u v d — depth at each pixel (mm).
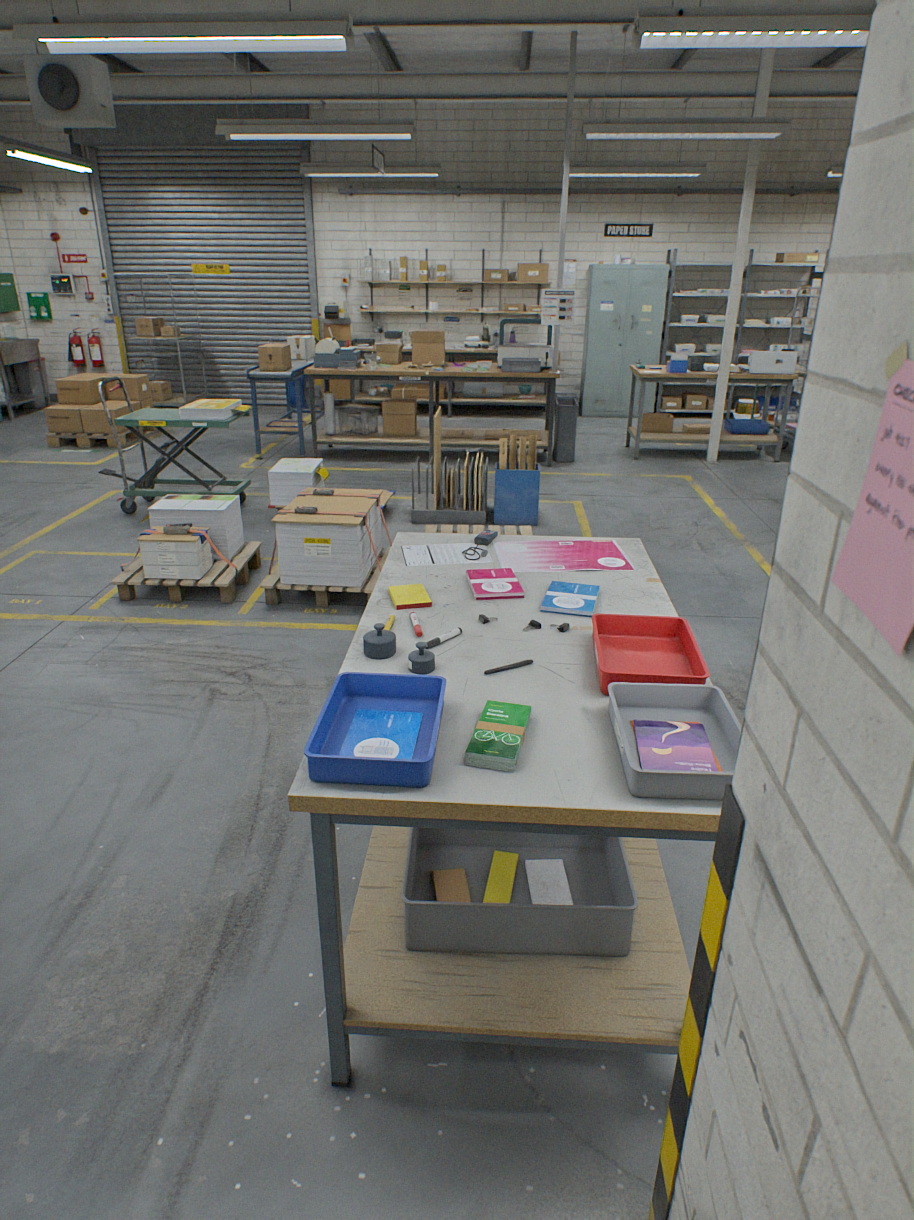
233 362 10622
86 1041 1921
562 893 2059
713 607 4432
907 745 623
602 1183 1630
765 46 3609
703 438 7803
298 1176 1639
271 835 2624
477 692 1814
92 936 2223
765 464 7737
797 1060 824
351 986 1813
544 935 1874
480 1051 1904
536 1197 1605
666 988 1814
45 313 10503
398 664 1940
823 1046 758
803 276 9807
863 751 697
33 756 3039
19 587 4640
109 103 6235
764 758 952
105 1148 1688
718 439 7672
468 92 8248
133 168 9756
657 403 10081
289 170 9663
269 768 2976
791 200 9485
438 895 2055
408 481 7022
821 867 779
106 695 3475
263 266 10118
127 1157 1672
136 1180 1629
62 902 2341
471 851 2231
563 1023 1728
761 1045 928
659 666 1930
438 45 7743
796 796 846
